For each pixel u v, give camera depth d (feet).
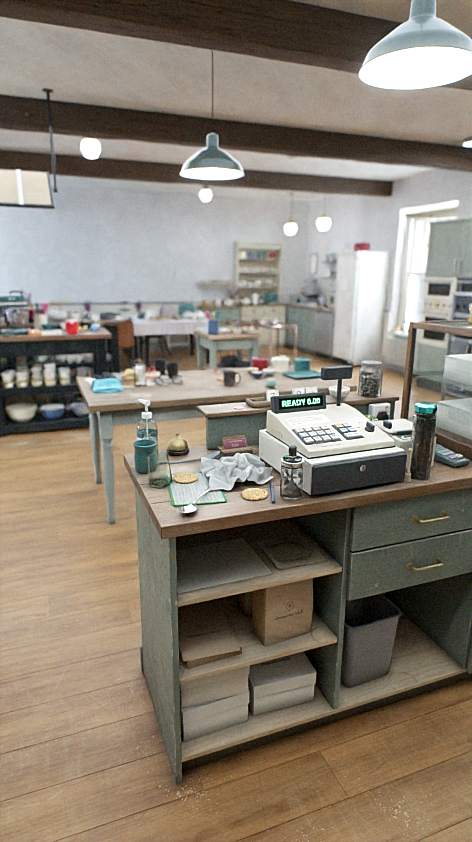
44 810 5.240
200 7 8.898
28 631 7.820
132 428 17.838
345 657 6.274
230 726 5.825
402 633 7.349
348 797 5.397
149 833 5.035
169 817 5.184
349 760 5.806
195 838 4.995
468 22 10.125
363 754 5.879
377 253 28.284
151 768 5.691
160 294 34.342
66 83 13.666
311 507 5.030
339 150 18.405
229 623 6.029
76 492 12.694
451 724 6.280
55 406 17.940
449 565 6.017
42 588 8.874
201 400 10.863
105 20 8.540
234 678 5.662
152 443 5.795
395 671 6.649
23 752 5.865
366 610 6.914
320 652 6.229
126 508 11.870
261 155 22.005
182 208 33.459
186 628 5.796
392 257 28.478
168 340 34.516
